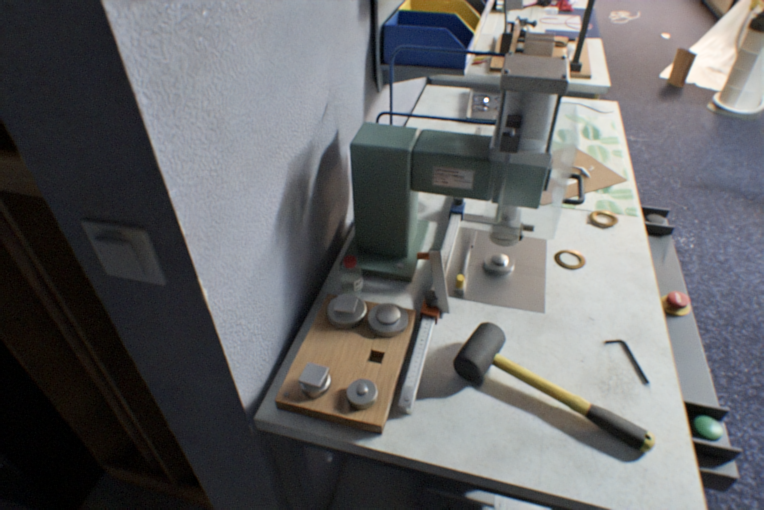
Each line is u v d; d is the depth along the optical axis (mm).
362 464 1453
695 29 5109
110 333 1089
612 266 1061
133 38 437
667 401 808
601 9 5733
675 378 842
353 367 836
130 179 521
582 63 1834
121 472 1517
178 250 575
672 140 3282
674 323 978
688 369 894
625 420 753
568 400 782
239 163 647
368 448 756
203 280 609
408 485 1404
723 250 2416
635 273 1043
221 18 558
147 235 566
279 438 838
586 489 701
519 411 798
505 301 985
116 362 1122
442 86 1887
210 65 553
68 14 415
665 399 811
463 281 981
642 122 3491
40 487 1364
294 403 785
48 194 573
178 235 558
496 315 957
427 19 1175
